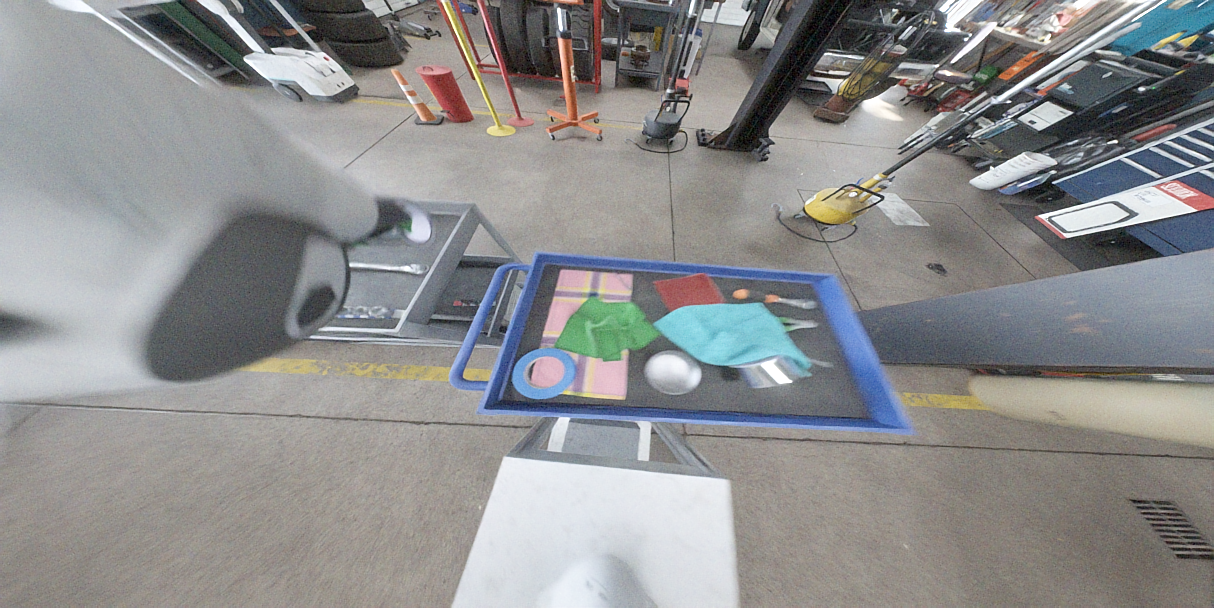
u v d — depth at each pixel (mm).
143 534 808
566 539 366
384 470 941
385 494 904
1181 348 430
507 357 438
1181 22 2134
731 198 2076
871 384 460
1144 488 1102
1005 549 950
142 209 66
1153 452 1191
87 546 785
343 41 2765
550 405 419
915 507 1001
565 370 434
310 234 105
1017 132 2577
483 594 331
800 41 1767
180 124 66
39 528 798
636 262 558
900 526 964
